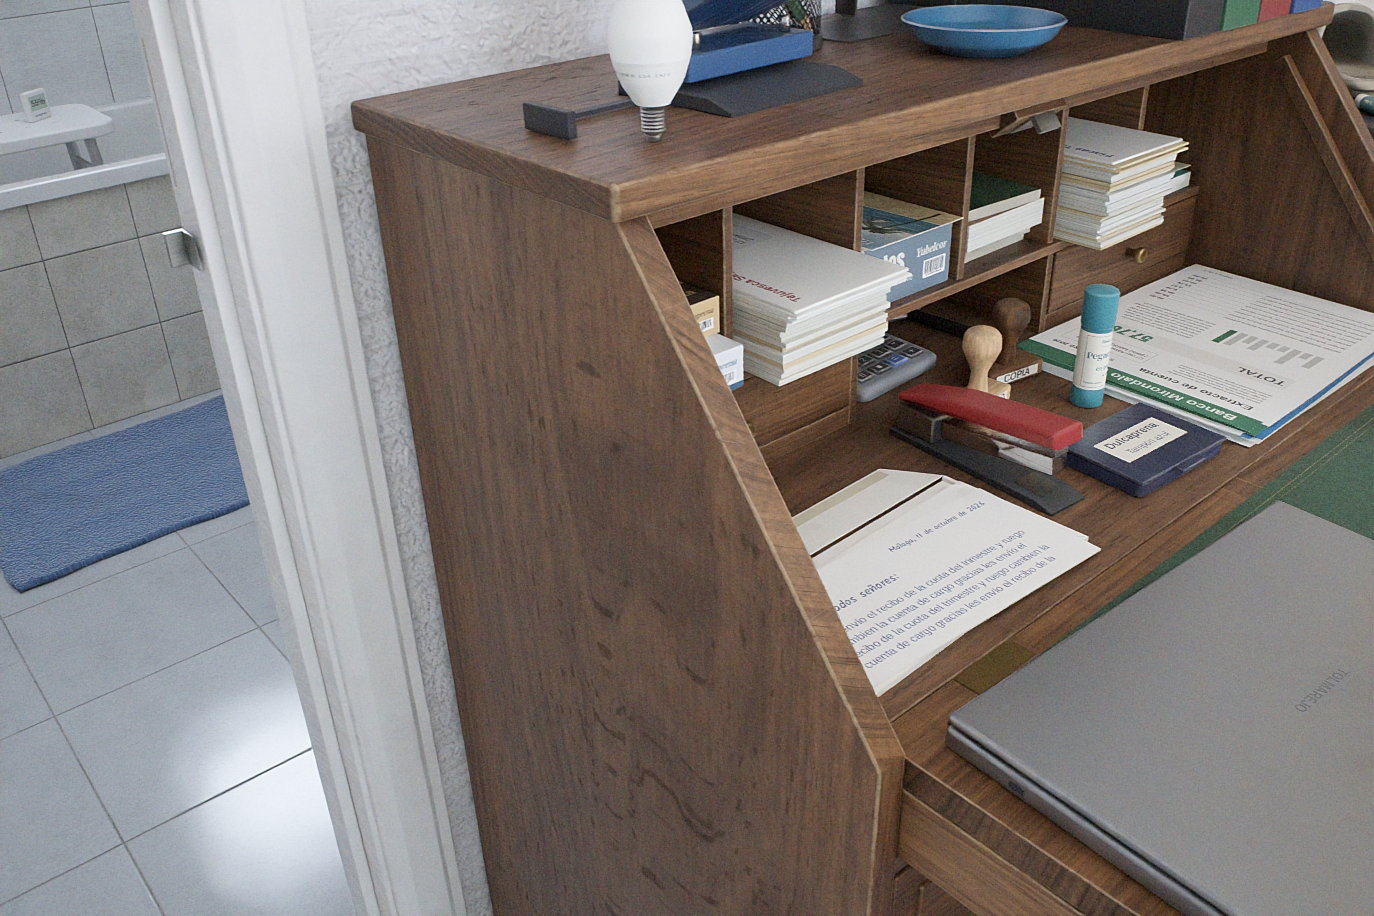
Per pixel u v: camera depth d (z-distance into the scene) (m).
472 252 0.699
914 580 0.699
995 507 0.768
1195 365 0.940
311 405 0.804
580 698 0.799
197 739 1.704
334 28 0.735
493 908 1.122
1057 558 0.714
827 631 0.571
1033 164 0.970
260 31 0.691
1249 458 0.825
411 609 0.948
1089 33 0.877
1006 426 0.776
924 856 0.596
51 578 2.067
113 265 2.498
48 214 2.376
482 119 0.683
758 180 0.615
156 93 0.730
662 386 0.593
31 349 2.449
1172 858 0.489
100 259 2.476
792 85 0.708
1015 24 0.849
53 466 2.433
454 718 1.024
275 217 0.739
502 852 1.042
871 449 0.853
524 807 0.958
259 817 1.566
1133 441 0.822
